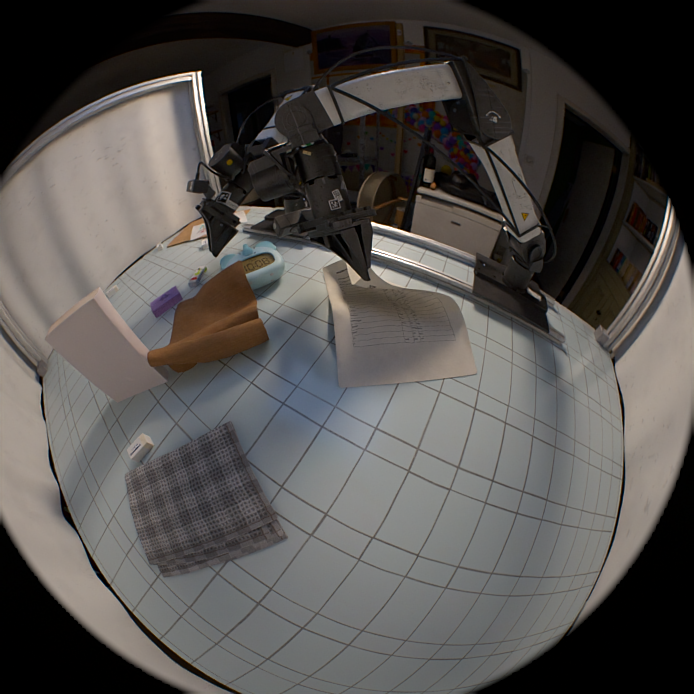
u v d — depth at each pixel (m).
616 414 0.204
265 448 0.255
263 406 0.289
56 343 0.151
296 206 0.536
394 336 0.327
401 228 1.365
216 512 0.197
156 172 0.494
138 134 0.328
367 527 0.197
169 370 0.325
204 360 0.297
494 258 1.502
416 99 0.149
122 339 0.219
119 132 0.260
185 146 0.523
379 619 0.121
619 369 0.250
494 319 0.372
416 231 1.303
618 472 0.130
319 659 0.079
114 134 0.250
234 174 0.344
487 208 0.976
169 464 0.225
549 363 0.305
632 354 0.201
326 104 0.162
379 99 0.157
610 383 0.252
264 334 0.319
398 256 0.458
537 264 0.299
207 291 0.406
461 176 0.957
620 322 0.243
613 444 0.171
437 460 0.237
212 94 1.376
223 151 0.299
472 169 1.216
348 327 0.338
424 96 0.142
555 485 0.179
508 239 0.331
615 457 0.153
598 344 0.323
